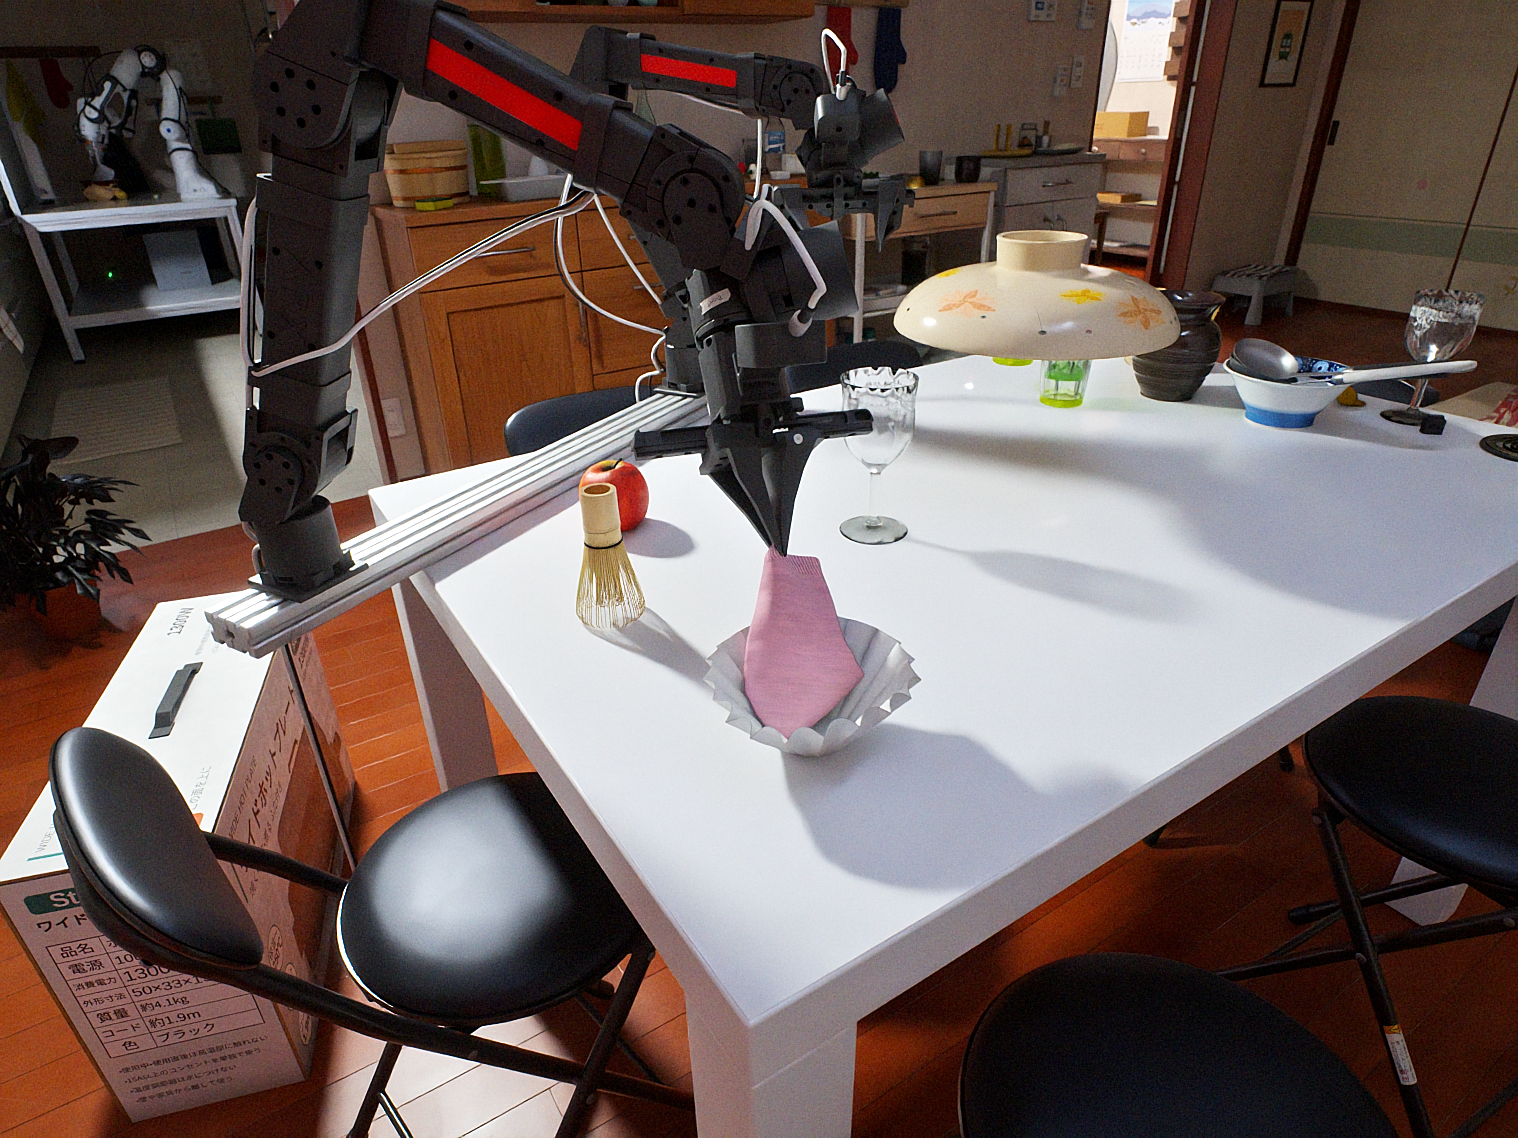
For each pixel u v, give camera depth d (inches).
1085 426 44.30
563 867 32.86
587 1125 41.92
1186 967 28.60
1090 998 27.41
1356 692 26.88
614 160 22.34
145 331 207.59
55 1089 44.23
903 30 125.04
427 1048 27.35
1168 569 30.96
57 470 124.98
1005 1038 26.58
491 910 31.16
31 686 76.56
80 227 172.88
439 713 43.35
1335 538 32.62
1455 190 165.73
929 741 23.21
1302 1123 23.75
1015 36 135.57
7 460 129.56
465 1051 28.50
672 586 31.09
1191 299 47.19
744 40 113.56
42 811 38.68
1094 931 50.66
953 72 132.14
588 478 34.17
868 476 39.38
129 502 113.36
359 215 24.61
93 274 228.62
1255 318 176.29
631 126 21.99
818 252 23.00
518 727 26.03
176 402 153.40
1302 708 24.94
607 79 40.86
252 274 24.49
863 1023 46.15
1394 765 36.14
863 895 18.80
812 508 36.54
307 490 27.34
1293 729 25.20
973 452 41.58
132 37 215.04
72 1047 46.24
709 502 37.43
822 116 36.33
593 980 29.88
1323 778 36.86
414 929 30.66
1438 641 29.33
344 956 30.89
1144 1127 23.77
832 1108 19.19
